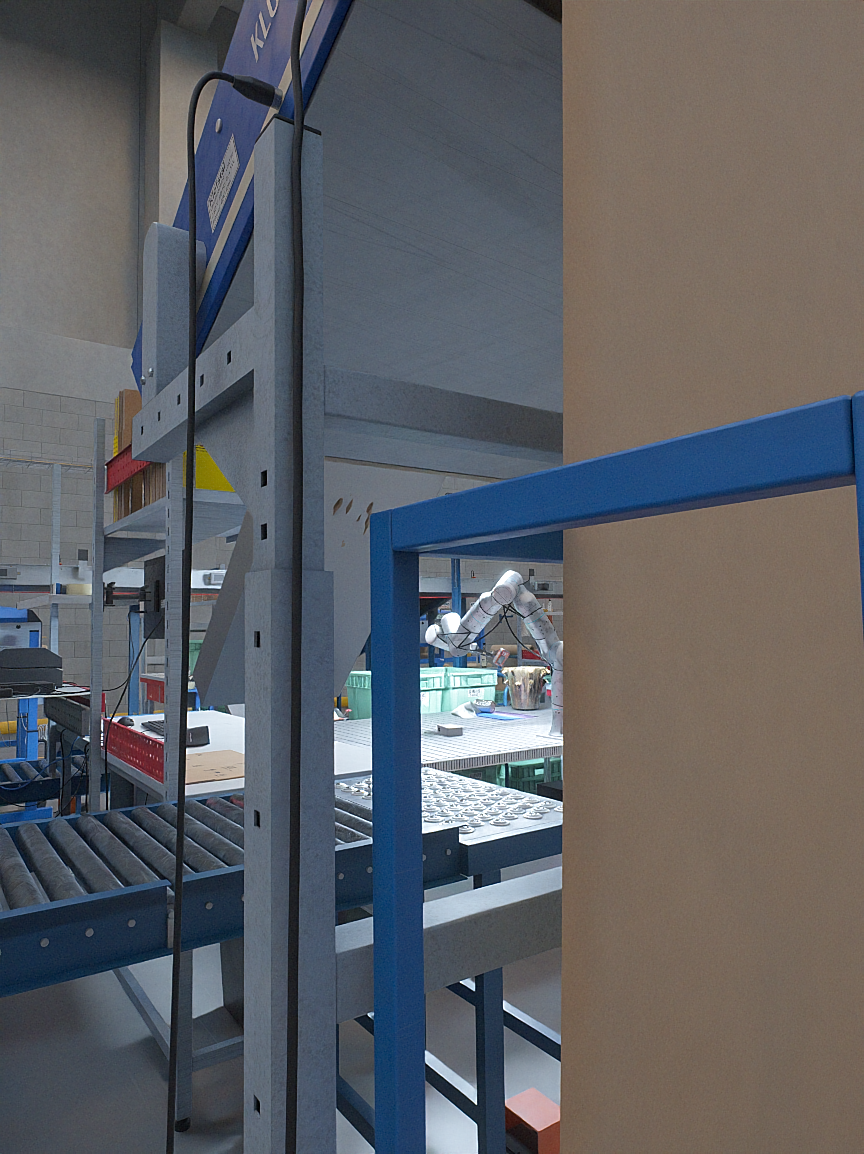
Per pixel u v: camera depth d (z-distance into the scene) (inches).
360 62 25.52
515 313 38.56
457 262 34.54
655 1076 18.93
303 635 21.77
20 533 352.86
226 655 55.56
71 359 369.90
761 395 22.12
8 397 353.31
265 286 22.66
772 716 22.06
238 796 78.29
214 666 56.17
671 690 19.50
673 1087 19.32
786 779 22.41
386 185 30.02
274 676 21.19
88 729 111.07
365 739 136.36
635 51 19.35
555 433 28.30
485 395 44.24
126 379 384.17
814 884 23.20
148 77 423.38
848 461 10.67
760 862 21.60
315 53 25.26
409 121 27.85
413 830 20.49
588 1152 17.57
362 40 24.91
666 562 19.49
